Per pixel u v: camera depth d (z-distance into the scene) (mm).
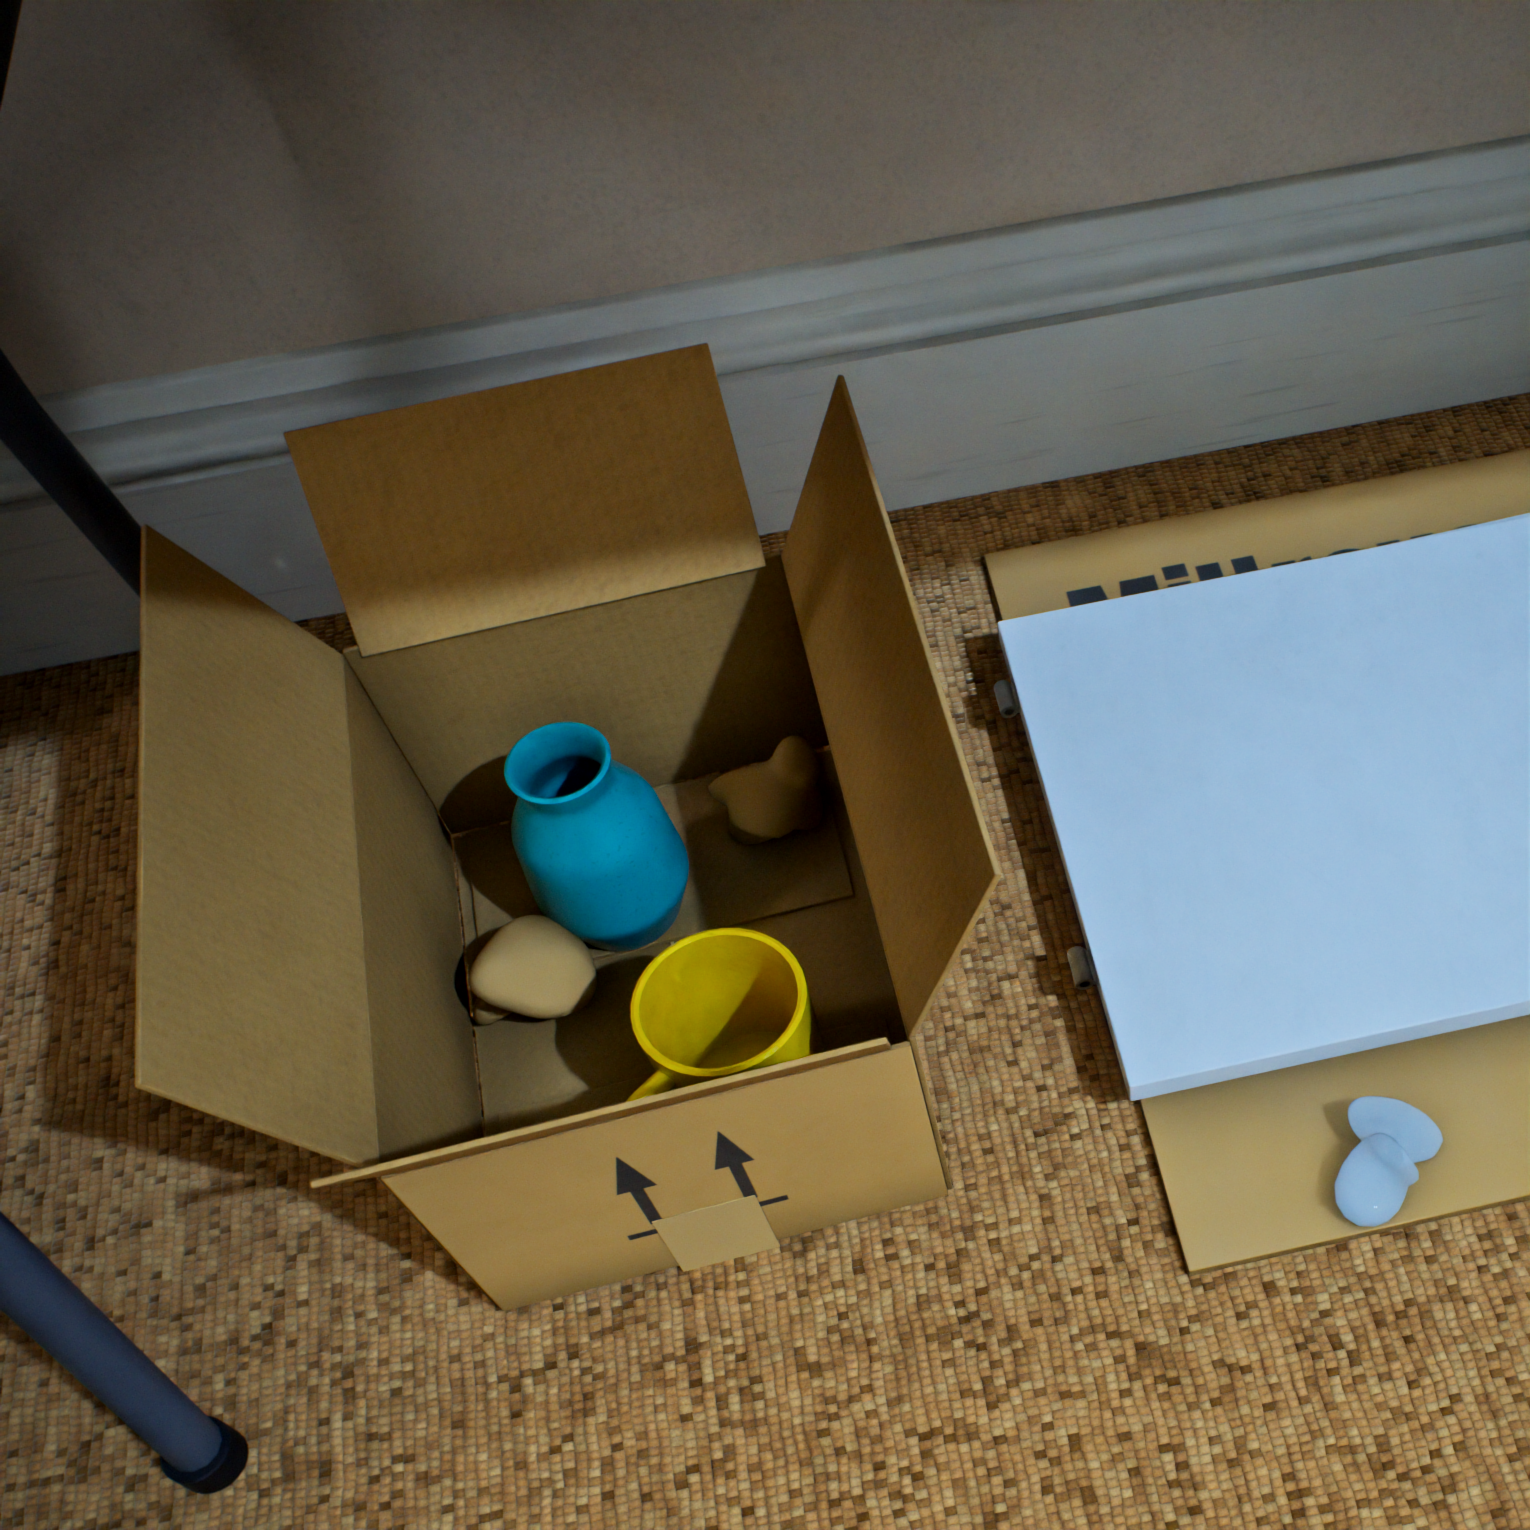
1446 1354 792
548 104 858
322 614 1072
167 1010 630
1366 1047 847
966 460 1075
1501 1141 839
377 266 911
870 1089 731
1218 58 910
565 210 906
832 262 959
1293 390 1082
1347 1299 808
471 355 955
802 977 795
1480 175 993
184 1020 635
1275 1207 827
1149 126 935
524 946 872
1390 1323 801
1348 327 1050
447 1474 786
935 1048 890
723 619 887
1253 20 896
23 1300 660
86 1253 853
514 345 957
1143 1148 854
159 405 944
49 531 981
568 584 849
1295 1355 795
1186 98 925
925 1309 816
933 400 1032
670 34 841
